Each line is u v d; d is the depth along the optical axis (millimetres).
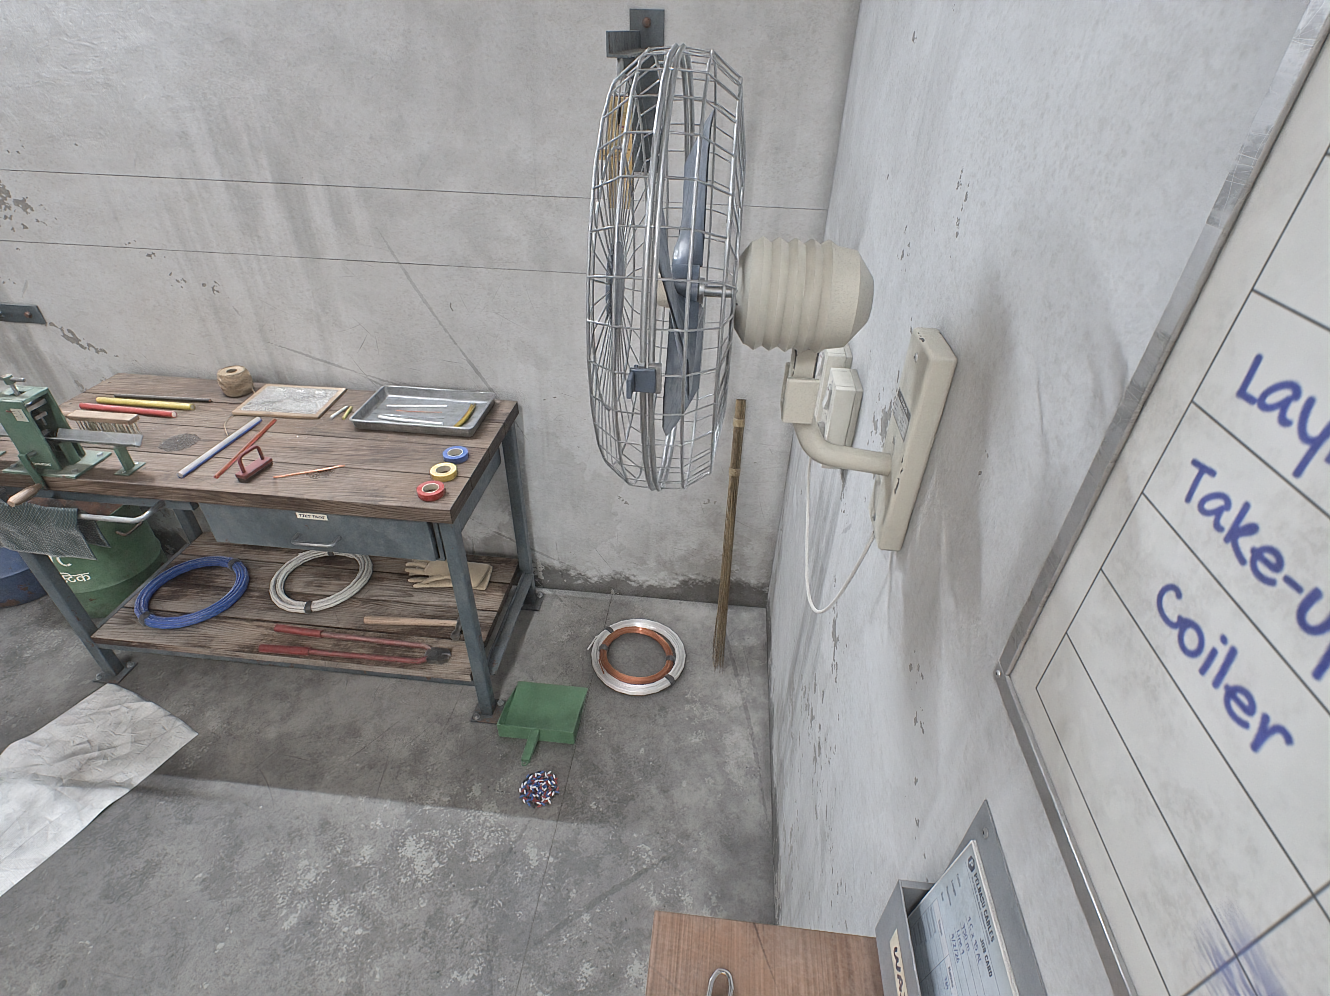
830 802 1115
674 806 1888
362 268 1924
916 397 708
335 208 1832
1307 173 265
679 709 2156
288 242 1902
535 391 2099
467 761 1986
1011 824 489
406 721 2094
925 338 713
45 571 1936
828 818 1120
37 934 1588
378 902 1664
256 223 1879
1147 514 345
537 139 1680
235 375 2021
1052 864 431
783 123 1604
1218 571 295
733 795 1919
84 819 1814
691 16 1501
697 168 490
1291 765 251
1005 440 550
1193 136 351
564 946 1595
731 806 1892
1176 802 309
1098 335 426
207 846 1765
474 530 2464
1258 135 287
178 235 1923
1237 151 319
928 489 737
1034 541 488
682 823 1848
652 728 2095
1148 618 338
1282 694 257
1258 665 270
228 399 2039
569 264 1855
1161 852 316
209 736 2034
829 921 1053
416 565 2326
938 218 778
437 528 1686
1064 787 402
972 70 701
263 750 1999
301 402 2013
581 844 1794
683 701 2182
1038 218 522
